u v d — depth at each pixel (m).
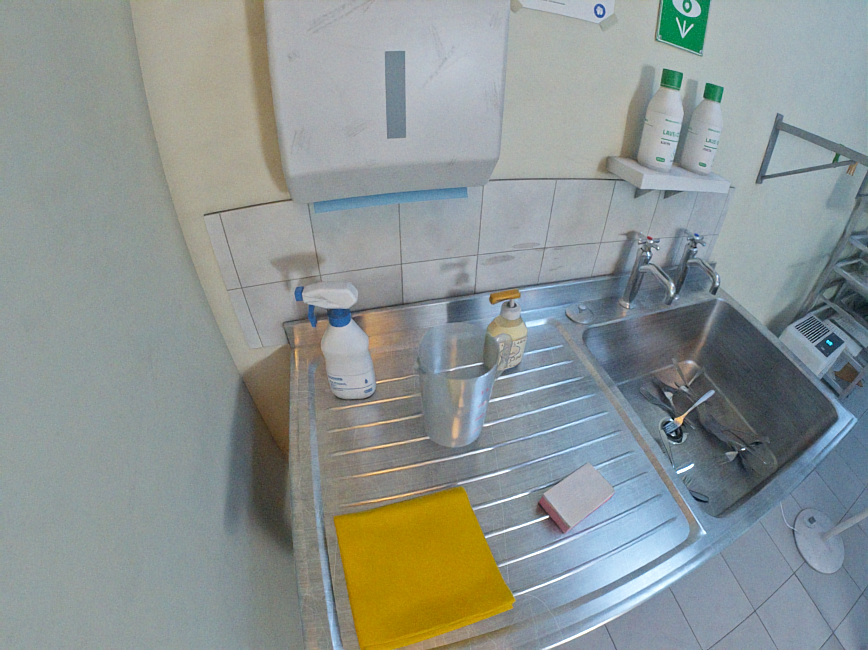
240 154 0.486
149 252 0.412
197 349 0.541
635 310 0.824
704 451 0.754
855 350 1.259
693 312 0.878
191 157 0.462
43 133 0.198
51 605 0.133
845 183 0.945
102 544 0.211
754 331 0.783
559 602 0.358
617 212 0.731
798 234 1.035
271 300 0.648
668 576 0.358
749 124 0.669
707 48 0.529
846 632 0.620
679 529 0.415
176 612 0.272
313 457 0.524
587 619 0.331
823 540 0.903
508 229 0.691
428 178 0.487
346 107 0.382
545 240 0.729
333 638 0.318
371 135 0.411
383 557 0.402
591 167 0.657
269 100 0.452
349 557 0.394
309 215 0.573
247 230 0.556
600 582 0.373
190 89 0.402
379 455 0.538
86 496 0.214
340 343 0.541
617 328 0.808
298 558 0.394
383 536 0.425
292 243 0.594
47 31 0.175
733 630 0.774
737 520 0.401
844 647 0.584
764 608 0.801
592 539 0.423
